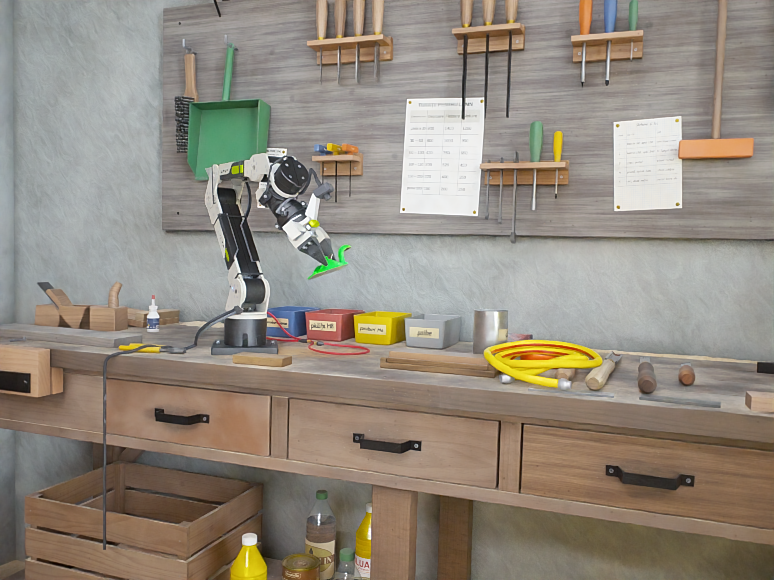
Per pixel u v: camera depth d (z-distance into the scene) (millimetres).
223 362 1397
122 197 2203
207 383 1390
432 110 1804
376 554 1355
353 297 1940
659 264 1658
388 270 1900
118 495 2074
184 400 1459
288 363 1379
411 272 1877
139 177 2177
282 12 1943
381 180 1863
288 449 1378
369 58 1840
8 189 2347
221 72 2021
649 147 1625
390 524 1341
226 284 2083
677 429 1085
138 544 1666
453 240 1832
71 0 2238
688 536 1664
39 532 1775
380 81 1851
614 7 1588
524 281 1772
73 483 1928
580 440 1178
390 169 1853
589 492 1177
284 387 1327
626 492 1156
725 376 1387
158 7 2122
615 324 1699
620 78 1641
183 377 1407
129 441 1517
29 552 1791
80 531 1727
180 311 2146
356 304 1938
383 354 1564
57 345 1571
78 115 2250
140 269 2192
